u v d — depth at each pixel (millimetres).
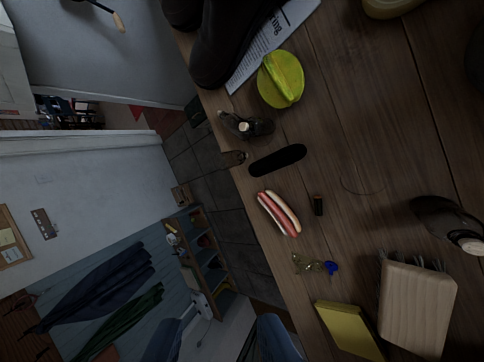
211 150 1668
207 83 327
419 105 191
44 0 493
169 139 2089
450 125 182
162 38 747
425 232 222
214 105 380
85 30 607
